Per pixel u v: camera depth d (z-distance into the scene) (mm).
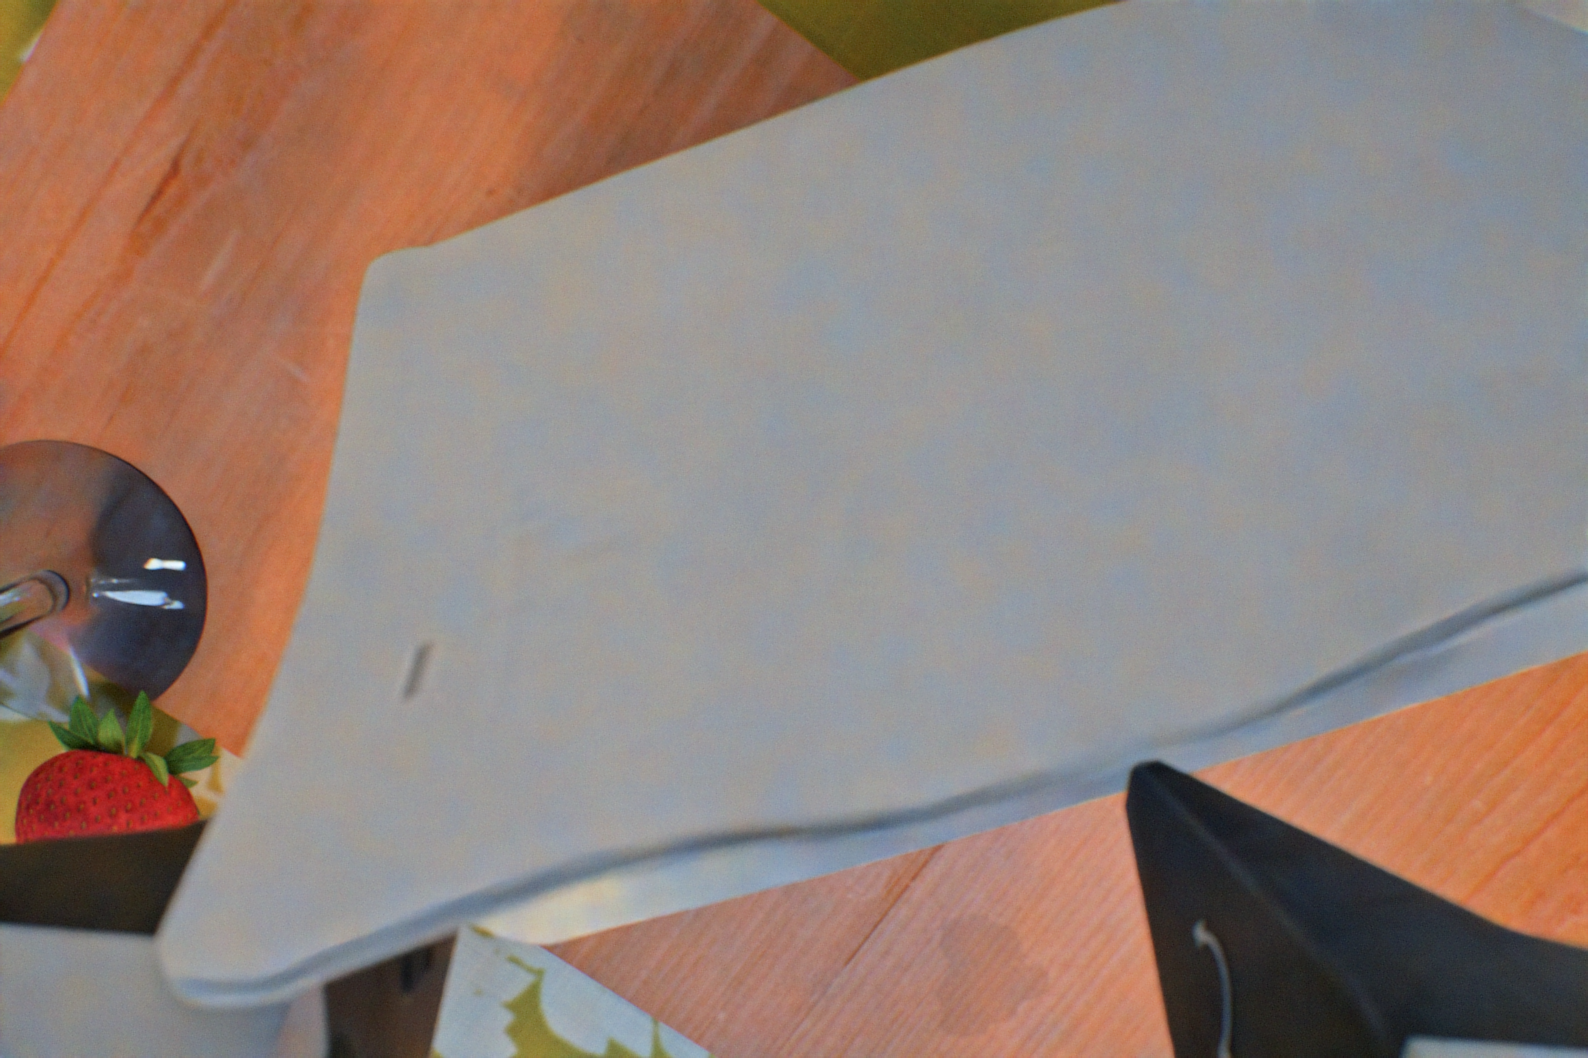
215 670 337
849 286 139
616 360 134
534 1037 363
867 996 359
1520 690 343
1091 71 169
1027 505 95
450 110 309
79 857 101
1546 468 86
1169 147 148
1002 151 156
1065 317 123
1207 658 73
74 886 96
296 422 324
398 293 166
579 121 309
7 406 322
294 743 91
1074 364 114
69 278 316
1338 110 146
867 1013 360
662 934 354
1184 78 161
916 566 89
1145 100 158
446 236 315
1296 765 346
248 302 317
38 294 316
